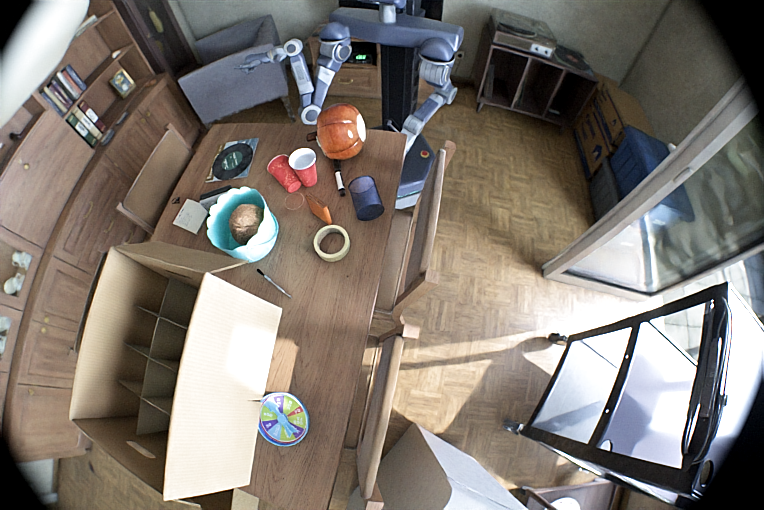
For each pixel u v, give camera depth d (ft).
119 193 4.538
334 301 2.359
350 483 3.559
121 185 4.533
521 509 1.596
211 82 4.793
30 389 2.235
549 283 4.720
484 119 6.490
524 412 3.832
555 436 2.508
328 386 2.077
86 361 1.315
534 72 5.912
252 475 1.750
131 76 4.840
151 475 1.056
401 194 4.918
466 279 4.875
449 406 4.023
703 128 1.220
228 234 2.632
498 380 4.120
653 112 3.922
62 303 3.252
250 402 1.652
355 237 2.584
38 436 2.154
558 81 4.832
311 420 1.964
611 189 4.470
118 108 4.444
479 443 3.706
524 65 4.921
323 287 2.412
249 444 1.573
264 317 1.862
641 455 1.603
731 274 4.111
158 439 1.567
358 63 6.001
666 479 0.816
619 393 1.956
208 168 3.077
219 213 2.452
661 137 3.770
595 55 4.716
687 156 1.483
